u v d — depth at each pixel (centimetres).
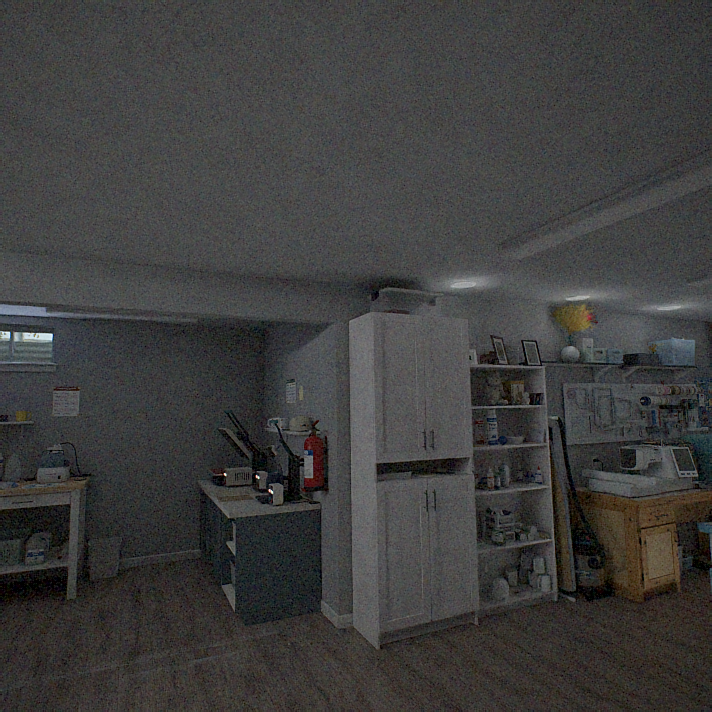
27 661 290.6
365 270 320.9
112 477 468.4
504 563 390.9
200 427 507.2
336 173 187.7
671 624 326.4
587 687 255.4
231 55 124.0
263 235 253.3
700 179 183.2
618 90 140.2
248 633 324.2
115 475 469.6
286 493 392.9
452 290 379.8
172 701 248.9
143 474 480.0
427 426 329.1
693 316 510.0
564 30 117.3
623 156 177.8
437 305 357.0
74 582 389.5
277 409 485.3
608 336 473.2
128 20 112.2
